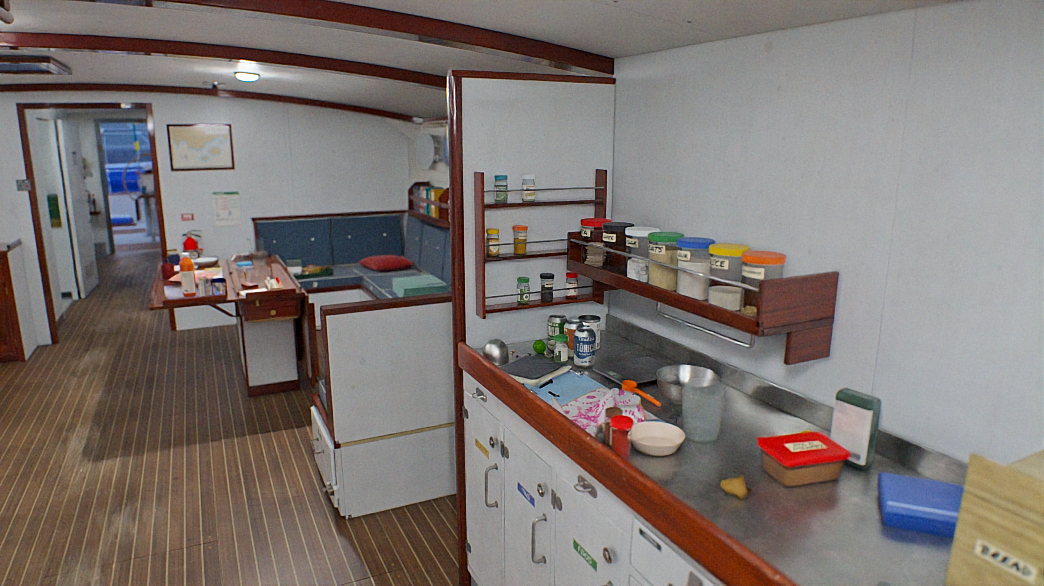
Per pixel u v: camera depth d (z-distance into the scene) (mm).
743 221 1795
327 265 6062
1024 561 907
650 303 2210
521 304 2226
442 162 5484
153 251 9763
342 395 2755
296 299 3875
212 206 5633
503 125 2111
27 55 3096
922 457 1373
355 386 2772
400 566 2558
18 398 4159
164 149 5379
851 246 1498
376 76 3065
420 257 5926
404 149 6272
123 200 12950
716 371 1932
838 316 1549
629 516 1384
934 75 1282
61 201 6559
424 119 5771
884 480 1290
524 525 1883
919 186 1336
